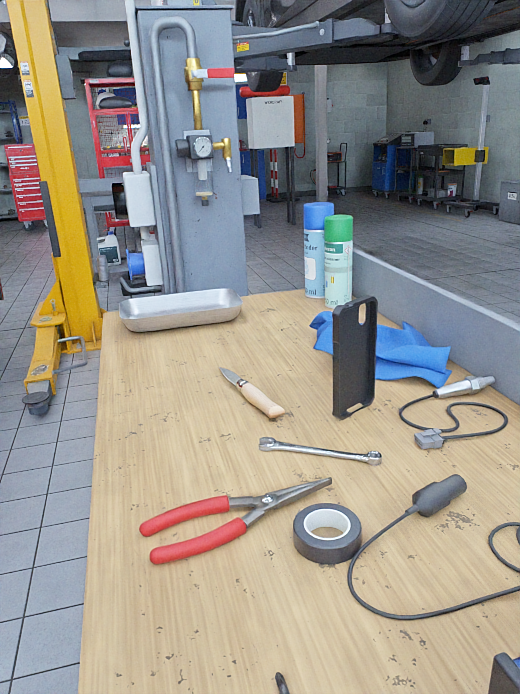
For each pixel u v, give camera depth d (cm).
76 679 136.4
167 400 78.1
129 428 71.1
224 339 99.9
